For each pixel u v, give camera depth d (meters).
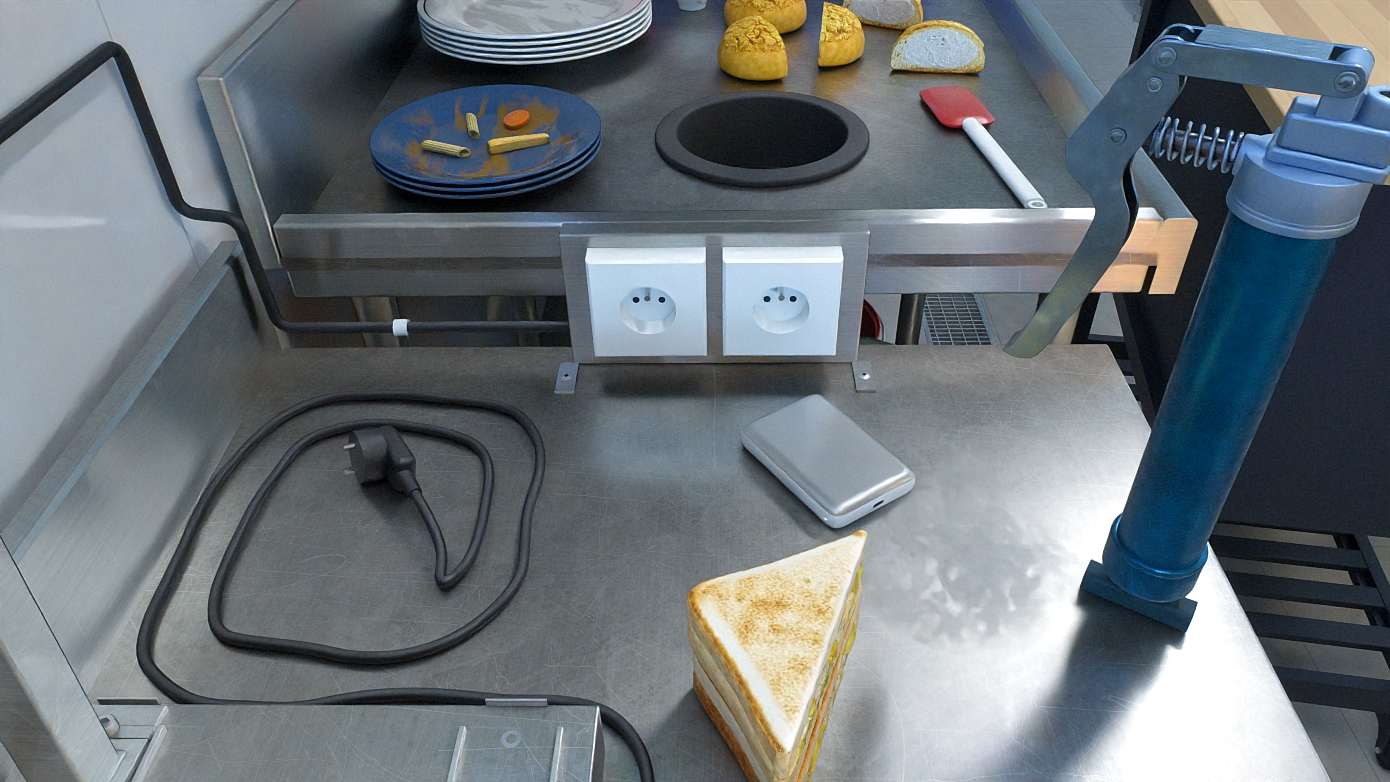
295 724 0.482
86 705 0.438
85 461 0.555
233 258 0.723
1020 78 1.081
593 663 0.564
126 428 0.591
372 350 0.799
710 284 0.732
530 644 0.575
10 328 0.551
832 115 1.003
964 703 0.540
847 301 0.739
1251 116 1.170
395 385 0.764
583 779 0.457
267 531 0.647
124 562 0.589
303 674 0.561
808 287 0.711
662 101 1.049
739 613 0.490
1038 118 1.001
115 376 0.647
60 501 0.533
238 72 0.747
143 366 0.620
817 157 1.048
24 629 0.399
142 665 0.561
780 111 1.043
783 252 0.705
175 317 0.662
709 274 0.727
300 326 0.769
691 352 0.749
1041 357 0.778
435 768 0.463
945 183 0.897
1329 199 0.397
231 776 0.461
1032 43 1.102
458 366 0.781
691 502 0.661
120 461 0.585
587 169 0.930
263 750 0.471
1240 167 0.421
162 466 0.629
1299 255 0.416
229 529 0.649
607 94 1.066
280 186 0.818
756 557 0.623
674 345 0.745
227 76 0.730
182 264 0.728
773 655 0.471
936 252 0.803
